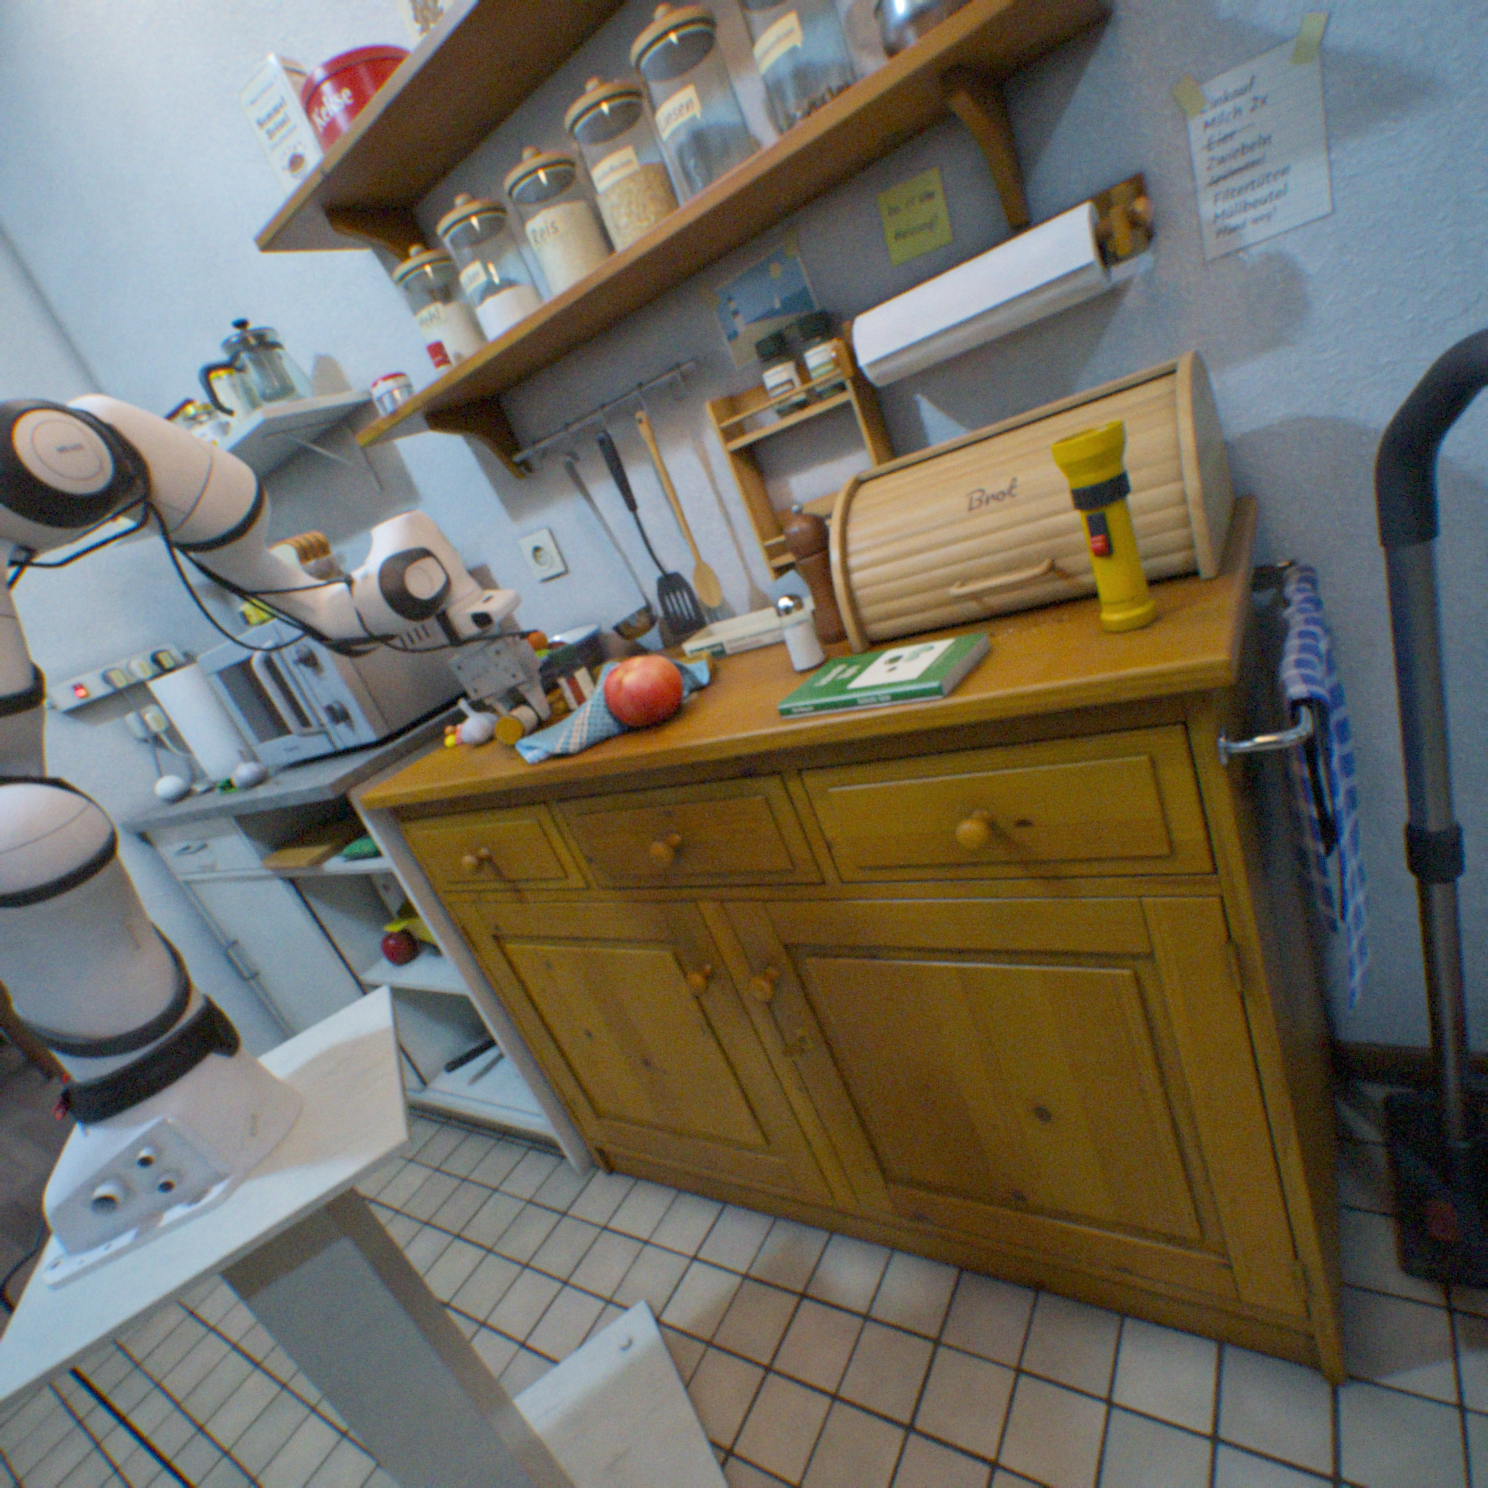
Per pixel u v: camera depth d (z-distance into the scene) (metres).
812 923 0.946
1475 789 0.942
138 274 1.684
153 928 0.741
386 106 0.990
